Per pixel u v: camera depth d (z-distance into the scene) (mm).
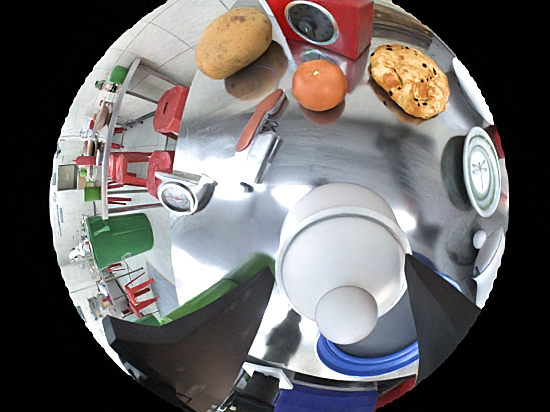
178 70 621
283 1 70
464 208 92
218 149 180
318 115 139
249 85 160
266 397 131
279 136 154
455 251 98
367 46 108
